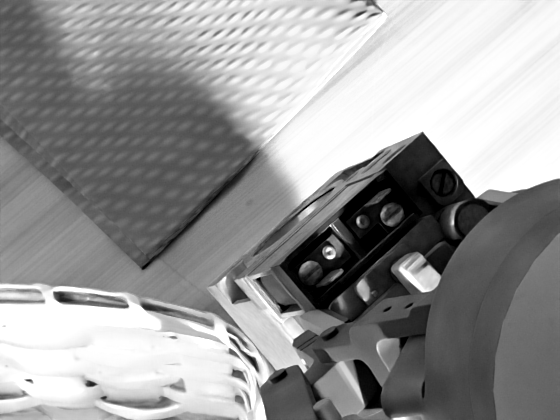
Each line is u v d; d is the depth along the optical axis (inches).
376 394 17.27
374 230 18.93
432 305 14.09
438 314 13.90
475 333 13.01
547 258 12.39
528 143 27.39
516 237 13.20
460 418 13.49
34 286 23.19
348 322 17.68
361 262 18.73
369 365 16.65
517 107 27.53
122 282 27.51
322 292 18.70
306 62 27.57
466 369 13.13
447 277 13.98
